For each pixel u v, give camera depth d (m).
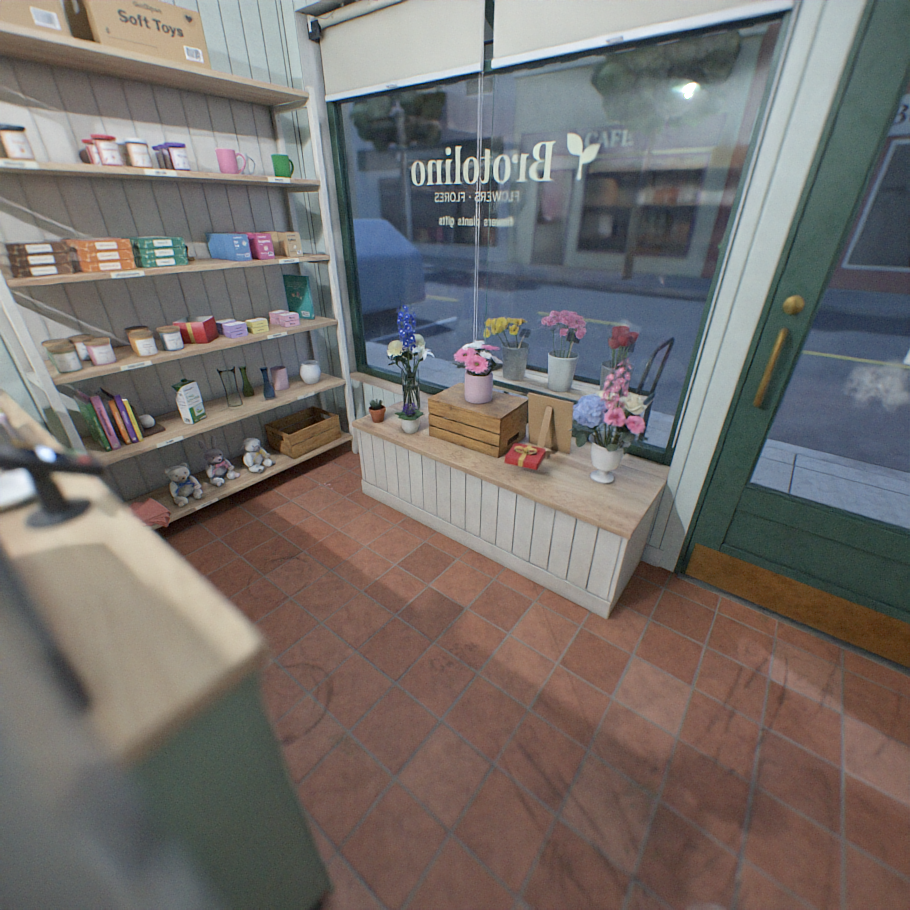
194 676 0.540
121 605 0.636
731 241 1.450
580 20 1.479
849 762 1.294
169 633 0.594
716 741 1.342
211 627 0.603
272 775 0.711
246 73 2.054
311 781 1.241
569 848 1.114
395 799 1.204
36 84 1.549
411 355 2.309
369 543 2.133
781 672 1.547
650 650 1.621
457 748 1.320
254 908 0.784
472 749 1.317
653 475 1.843
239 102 2.054
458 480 1.971
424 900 1.029
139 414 2.118
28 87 1.537
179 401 2.042
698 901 1.030
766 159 1.261
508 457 1.768
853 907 1.024
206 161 2.021
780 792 1.226
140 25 1.509
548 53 1.566
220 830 0.654
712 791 1.226
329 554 2.059
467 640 1.653
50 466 0.762
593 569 1.690
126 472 2.149
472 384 1.961
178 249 1.810
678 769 1.274
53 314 1.766
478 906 1.020
